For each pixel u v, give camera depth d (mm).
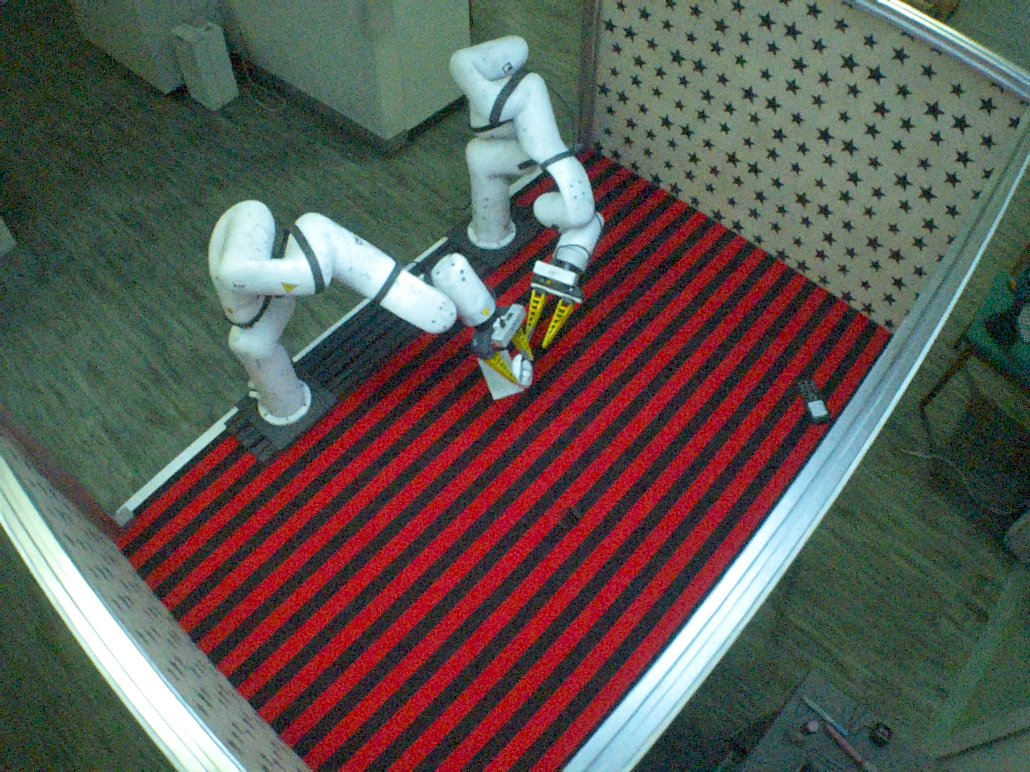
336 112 3539
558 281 1647
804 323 1998
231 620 1565
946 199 1603
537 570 1640
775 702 2220
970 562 2447
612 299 2032
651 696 691
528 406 1857
